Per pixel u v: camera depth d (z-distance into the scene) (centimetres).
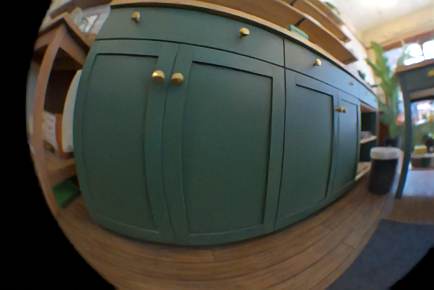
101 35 17.8
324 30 93.5
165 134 27.2
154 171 24.4
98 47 17.8
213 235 26.9
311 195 46.1
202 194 29.3
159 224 20.9
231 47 37.5
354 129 68.0
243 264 21.8
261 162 38.0
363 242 19.1
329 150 53.3
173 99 29.1
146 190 22.7
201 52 33.4
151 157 24.7
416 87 37.0
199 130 31.8
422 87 32.4
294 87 46.2
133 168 22.3
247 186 35.1
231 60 37.0
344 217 41.8
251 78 40.0
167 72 28.9
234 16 38.1
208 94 33.9
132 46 24.2
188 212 26.5
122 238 12.8
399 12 108.1
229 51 37.2
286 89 44.4
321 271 13.8
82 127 14.8
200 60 33.1
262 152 38.6
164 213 22.7
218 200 30.8
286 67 45.8
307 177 45.6
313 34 102.3
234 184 33.6
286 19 89.5
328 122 54.5
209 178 31.0
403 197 30.9
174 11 30.2
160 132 26.7
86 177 12.2
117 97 22.4
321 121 52.2
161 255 16.1
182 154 29.0
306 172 45.6
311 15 110.8
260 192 36.6
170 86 29.0
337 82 61.6
